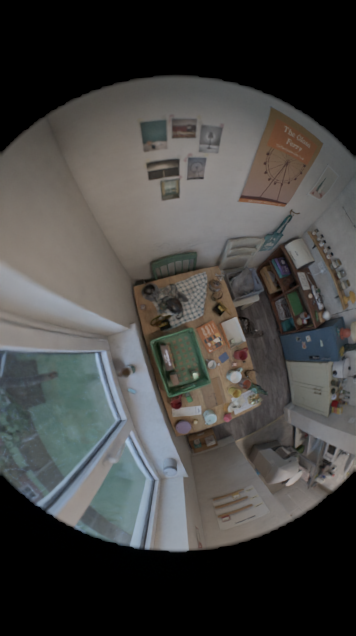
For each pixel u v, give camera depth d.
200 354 0.924
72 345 0.458
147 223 0.765
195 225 0.889
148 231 0.835
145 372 0.815
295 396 1.459
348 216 0.441
